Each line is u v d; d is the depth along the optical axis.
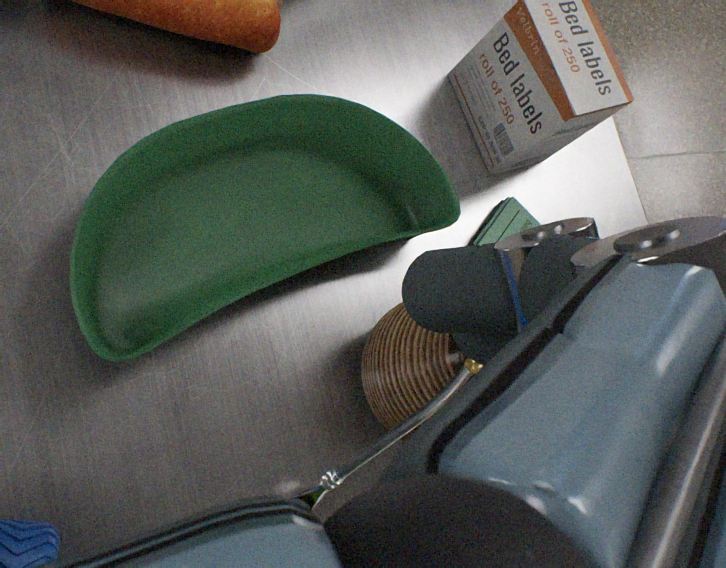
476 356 0.133
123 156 0.393
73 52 0.443
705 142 2.075
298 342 0.450
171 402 0.409
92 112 0.437
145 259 0.422
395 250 0.499
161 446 0.400
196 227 0.441
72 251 0.368
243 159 0.467
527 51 0.486
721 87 2.181
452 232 0.523
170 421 0.406
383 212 0.500
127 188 0.415
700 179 2.020
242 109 0.433
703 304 0.057
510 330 0.100
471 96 0.546
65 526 0.370
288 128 0.472
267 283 0.407
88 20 0.453
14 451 0.370
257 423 0.426
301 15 0.522
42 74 0.431
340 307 0.469
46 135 0.422
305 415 0.439
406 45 0.555
